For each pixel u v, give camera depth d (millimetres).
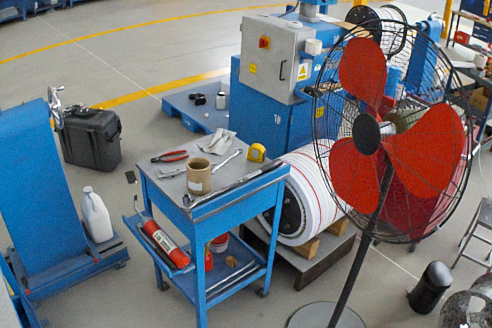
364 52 1050
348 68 1147
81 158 2761
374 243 1303
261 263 1890
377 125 987
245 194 1398
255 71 2456
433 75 4219
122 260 2089
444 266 1795
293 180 1765
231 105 2855
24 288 1687
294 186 1774
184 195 1292
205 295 1571
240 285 1741
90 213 1942
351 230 2166
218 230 1416
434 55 4011
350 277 1474
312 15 2368
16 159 1474
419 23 3588
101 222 1993
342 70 1181
